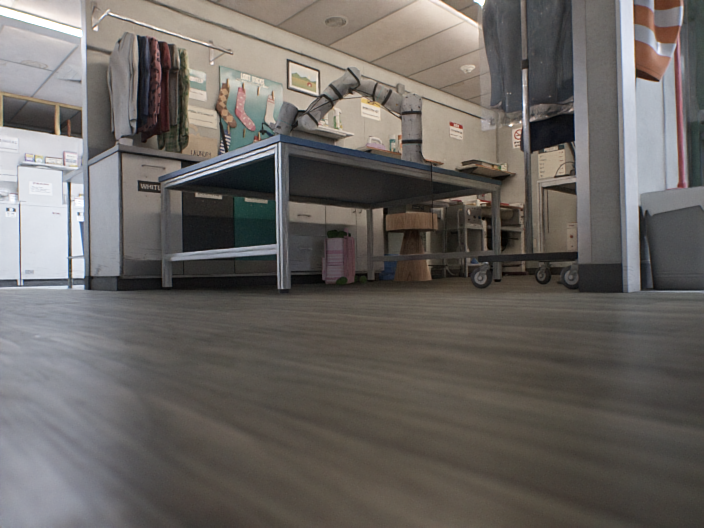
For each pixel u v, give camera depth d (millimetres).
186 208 3424
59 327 905
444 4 4338
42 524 182
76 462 242
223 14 4305
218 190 3441
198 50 4138
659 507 185
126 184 3155
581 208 1837
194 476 222
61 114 7041
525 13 2195
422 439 265
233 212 3682
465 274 5942
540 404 329
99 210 3391
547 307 1145
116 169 3159
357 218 4535
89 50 3565
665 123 2291
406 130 3028
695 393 349
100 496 204
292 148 2335
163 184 3170
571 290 1986
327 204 4102
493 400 341
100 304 1644
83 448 261
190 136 3902
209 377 436
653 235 1871
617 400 335
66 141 6599
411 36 4902
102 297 2210
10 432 291
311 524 178
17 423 309
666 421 288
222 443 265
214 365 494
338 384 399
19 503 199
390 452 247
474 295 1746
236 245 3682
